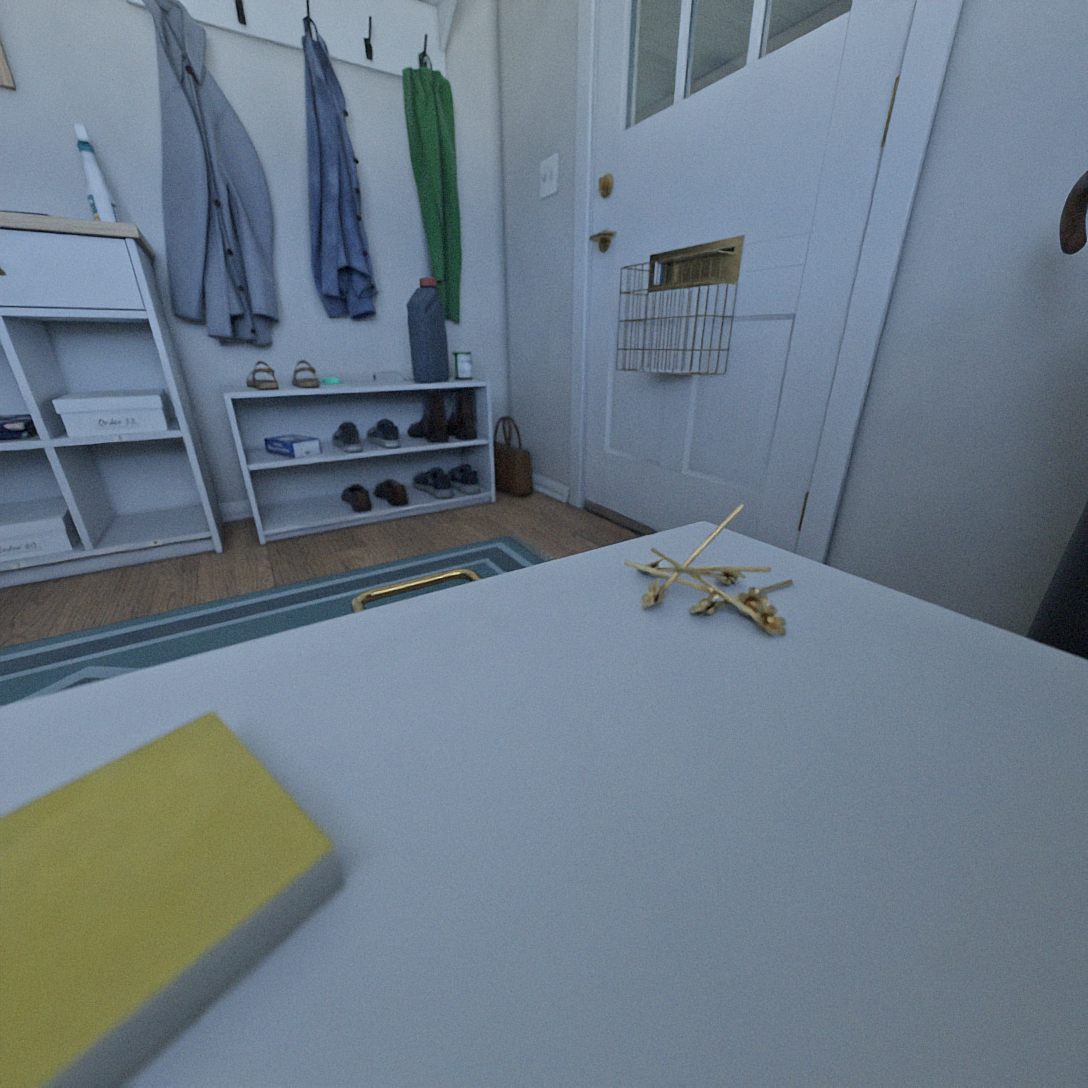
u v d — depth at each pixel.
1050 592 0.667
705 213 1.250
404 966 0.152
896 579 1.040
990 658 0.301
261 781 0.191
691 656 0.303
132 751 0.205
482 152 1.934
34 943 0.139
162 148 1.394
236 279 1.542
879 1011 0.142
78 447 1.480
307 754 0.231
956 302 0.863
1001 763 0.225
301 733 0.244
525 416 2.245
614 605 0.363
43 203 1.376
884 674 0.286
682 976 0.150
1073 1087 0.127
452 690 0.274
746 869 0.180
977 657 0.302
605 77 1.437
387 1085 0.128
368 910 0.167
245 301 1.570
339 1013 0.142
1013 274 0.795
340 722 0.251
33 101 1.309
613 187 1.499
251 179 1.536
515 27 1.734
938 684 0.278
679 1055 0.133
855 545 1.098
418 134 1.741
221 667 0.294
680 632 0.329
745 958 0.154
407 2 1.644
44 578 1.392
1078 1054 0.133
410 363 2.051
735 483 1.352
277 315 1.661
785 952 0.156
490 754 0.231
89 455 1.564
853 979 0.149
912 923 0.163
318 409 1.879
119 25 1.345
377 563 1.499
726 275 1.232
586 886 0.175
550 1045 0.135
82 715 0.256
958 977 0.149
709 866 0.181
